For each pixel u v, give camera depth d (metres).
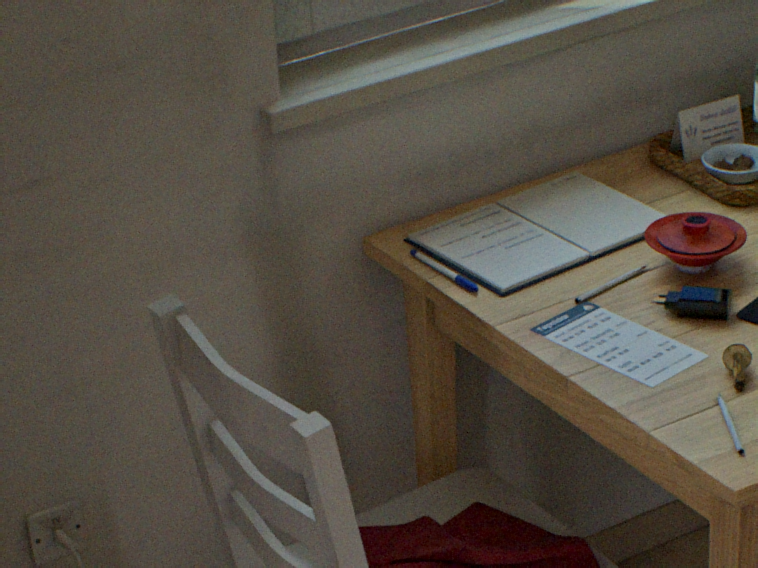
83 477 3.029
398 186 3.082
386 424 3.279
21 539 3.023
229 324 3.039
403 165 3.070
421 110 3.041
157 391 3.027
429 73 2.983
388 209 3.092
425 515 3.012
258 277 3.028
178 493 3.131
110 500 3.072
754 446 2.571
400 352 3.227
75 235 2.842
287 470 3.219
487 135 3.124
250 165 2.934
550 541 2.920
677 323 2.817
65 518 3.034
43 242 2.821
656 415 2.638
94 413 2.989
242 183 2.941
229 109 2.876
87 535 3.080
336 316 3.132
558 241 2.996
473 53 3.008
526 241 3.001
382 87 2.953
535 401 3.421
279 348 3.105
